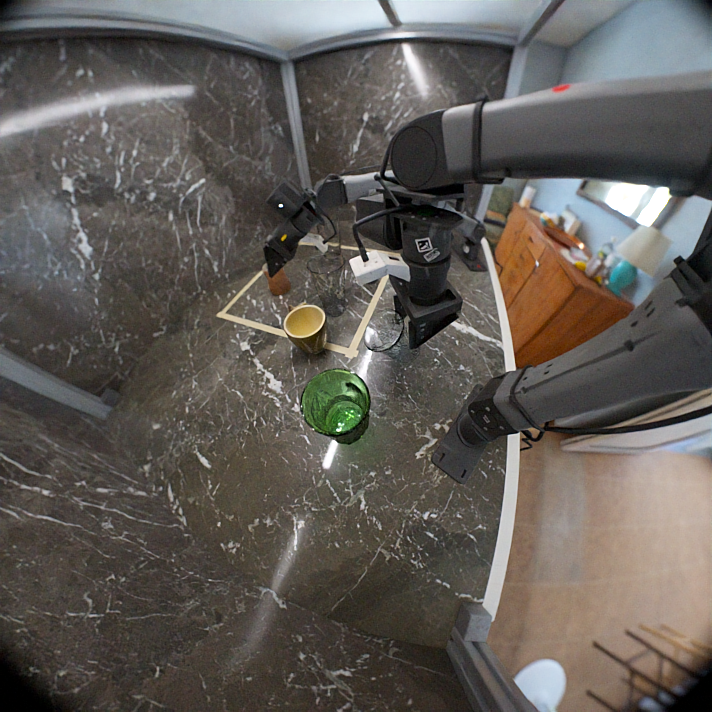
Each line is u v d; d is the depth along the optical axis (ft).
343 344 1.444
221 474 0.886
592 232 2.643
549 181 4.158
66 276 0.654
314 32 2.979
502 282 4.970
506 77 1.060
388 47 1.169
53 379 0.608
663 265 1.179
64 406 0.648
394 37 1.019
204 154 1.346
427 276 0.693
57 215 0.483
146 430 0.990
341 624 0.444
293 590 0.545
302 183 2.979
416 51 1.144
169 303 1.595
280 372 1.313
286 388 1.239
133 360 1.307
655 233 1.034
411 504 0.815
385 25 2.758
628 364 0.226
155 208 1.159
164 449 0.929
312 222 1.322
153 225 1.203
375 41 1.117
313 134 2.326
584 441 2.362
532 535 2.038
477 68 1.103
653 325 0.173
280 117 1.933
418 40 1.029
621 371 0.242
